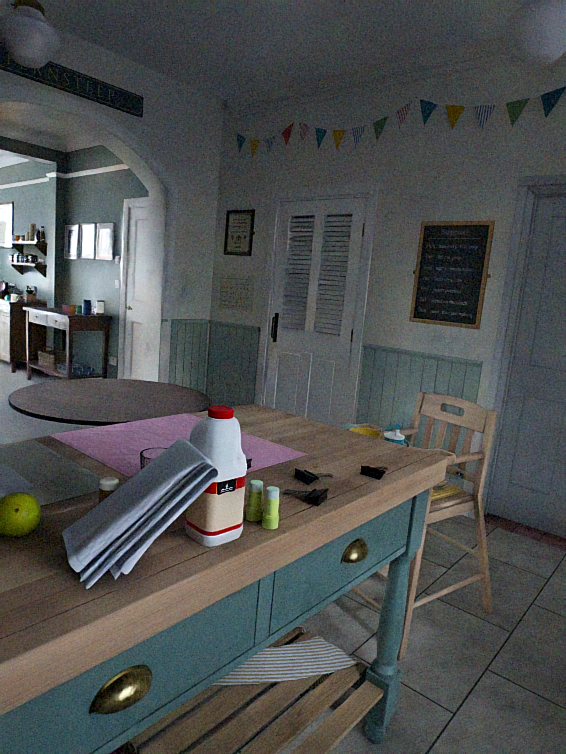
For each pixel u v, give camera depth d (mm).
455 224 3206
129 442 1328
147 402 2960
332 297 3889
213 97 4359
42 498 956
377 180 3551
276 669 1540
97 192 5853
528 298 3122
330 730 1338
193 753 1236
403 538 1386
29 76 3225
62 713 657
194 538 852
